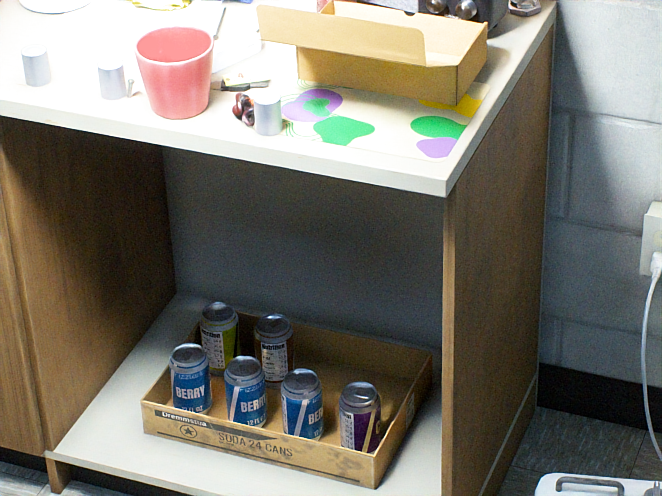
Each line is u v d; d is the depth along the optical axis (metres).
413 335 3.010
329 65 2.348
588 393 2.952
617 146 2.660
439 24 2.404
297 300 3.066
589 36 2.571
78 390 2.858
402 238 2.898
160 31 2.317
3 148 2.477
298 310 3.078
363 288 2.992
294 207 2.948
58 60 2.451
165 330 3.072
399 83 2.321
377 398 2.716
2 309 2.636
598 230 2.761
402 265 2.931
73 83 2.394
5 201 2.532
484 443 2.667
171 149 2.979
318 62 2.352
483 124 2.282
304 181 2.908
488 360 2.582
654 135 2.625
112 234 2.866
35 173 2.580
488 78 2.369
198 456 2.793
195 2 2.586
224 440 2.778
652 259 2.681
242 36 2.493
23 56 2.367
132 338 3.020
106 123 2.321
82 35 2.511
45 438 2.802
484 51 2.384
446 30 2.404
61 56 2.460
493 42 2.453
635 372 2.894
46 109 2.347
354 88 2.354
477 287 2.427
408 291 2.958
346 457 2.697
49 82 2.398
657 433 2.949
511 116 2.422
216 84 2.379
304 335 2.964
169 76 2.248
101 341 2.905
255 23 2.525
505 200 2.486
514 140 2.467
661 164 2.649
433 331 2.987
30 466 2.921
